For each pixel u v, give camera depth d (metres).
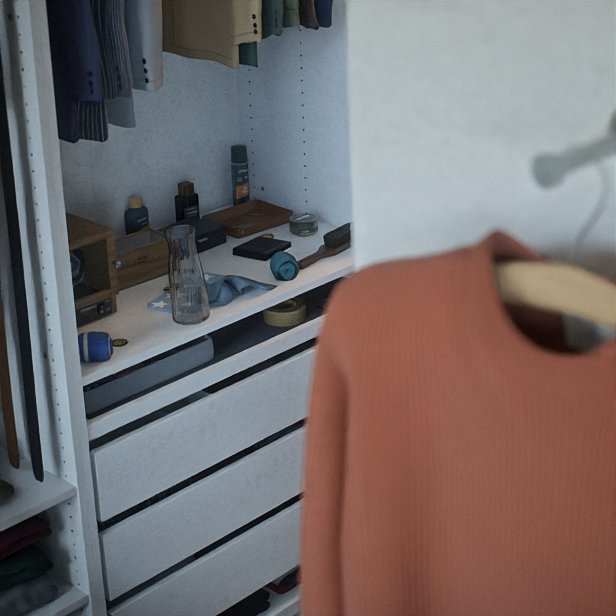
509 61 1.090
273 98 3.543
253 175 3.669
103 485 2.778
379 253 1.236
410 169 1.186
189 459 2.958
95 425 2.730
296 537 3.297
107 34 2.613
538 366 1.005
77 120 2.660
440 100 1.145
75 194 3.275
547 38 1.061
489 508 1.080
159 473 2.895
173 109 3.463
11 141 2.553
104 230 2.900
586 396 0.982
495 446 1.056
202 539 3.040
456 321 1.049
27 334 2.589
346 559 1.180
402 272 1.098
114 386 2.823
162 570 2.960
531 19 1.066
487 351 1.031
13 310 2.703
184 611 3.040
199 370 2.989
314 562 1.213
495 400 1.041
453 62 1.126
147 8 2.654
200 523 3.024
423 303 1.072
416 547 1.142
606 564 1.010
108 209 3.363
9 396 2.685
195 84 3.504
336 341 1.139
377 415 1.120
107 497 2.793
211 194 3.625
